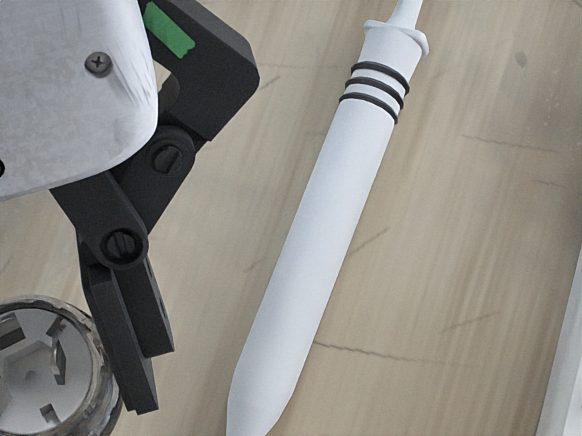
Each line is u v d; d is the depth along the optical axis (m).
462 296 0.466
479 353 0.462
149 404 0.381
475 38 0.487
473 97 0.482
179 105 0.348
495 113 0.481
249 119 0.475
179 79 0.344
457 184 0.475
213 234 0.465
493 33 0.488
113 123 0.323
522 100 0.483
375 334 0.461
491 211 0.473
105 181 0.346
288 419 0.453
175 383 0.453
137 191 0.356
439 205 0.473
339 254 0.454
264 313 0.447
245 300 0.461
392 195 0.472
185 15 0.336
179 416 0.451
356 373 0.457
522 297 0.467
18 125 0.319
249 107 0.476
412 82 0.482
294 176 0.472
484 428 0.456
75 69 0.315
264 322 0.445
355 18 0.486
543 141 0.480
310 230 0.451
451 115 0.480
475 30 0.488
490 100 0.482
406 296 0.465
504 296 0.467
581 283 0.443
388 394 0.456
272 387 0.440
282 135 0.475
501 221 0.473
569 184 0.477
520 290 0.467
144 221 0.360
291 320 0.444
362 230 0.469
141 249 0.359
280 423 0.452
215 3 0.484
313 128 0.476
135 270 0.368
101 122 0.322
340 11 0.487
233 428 0.440
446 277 0.467
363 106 0.462
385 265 0.467
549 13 0.491
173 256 0.463
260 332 0.444
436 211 0.472
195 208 0.467
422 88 0.482
